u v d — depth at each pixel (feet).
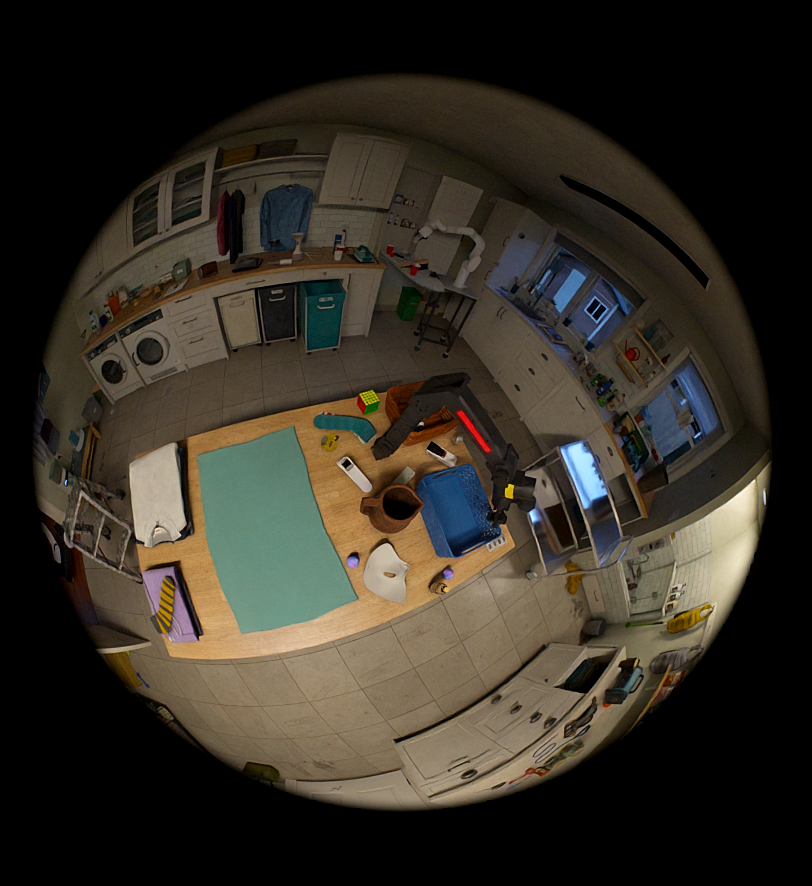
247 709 1.660
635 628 2.771
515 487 1.773
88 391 2.467
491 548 2.492
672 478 3.956
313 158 2.422
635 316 4.129
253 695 2.045
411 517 1.862
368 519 2.321
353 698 2.791
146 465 1.535
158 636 1.693
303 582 1.814
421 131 1.933
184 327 4.197
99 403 3.287
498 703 2.570
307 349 6.794
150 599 0.926
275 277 4.693
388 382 7.379
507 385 8.410
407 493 2.050
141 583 2.193
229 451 2.184
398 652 3.706
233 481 2.054
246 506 1.988
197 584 1.397
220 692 1.660
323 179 3.053
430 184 4.520
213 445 2.160
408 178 4.171
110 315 1.889
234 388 5.741
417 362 8.270
